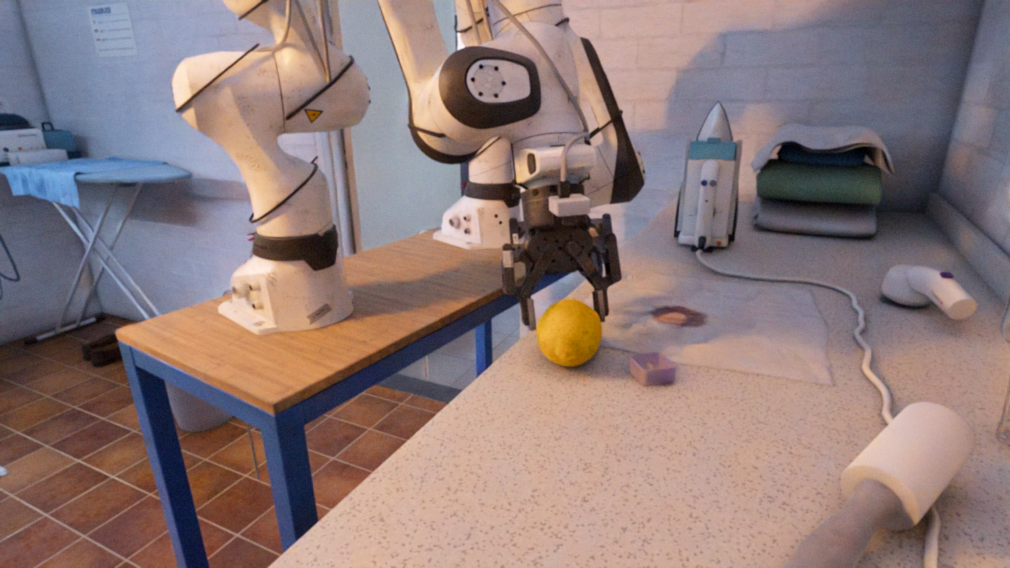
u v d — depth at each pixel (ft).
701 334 2.430
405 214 8.760
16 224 9.529
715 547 1.324
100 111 9.037
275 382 2.313
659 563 1.283
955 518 1.400
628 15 5.136
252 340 2.700
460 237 4.297
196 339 2.721
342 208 7.657
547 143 2.078
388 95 8.007
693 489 1.513
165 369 2.643
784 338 2.379
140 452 6.694
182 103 2.404
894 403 1.897
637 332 2.459
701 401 1.927
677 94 5.156
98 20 8.378
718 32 4.860
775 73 4.765
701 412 1.863
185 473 3.162
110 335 9.398
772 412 1.856
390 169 8.279
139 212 9.401
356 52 7.325
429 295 3.240
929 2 4.192
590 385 2.039
